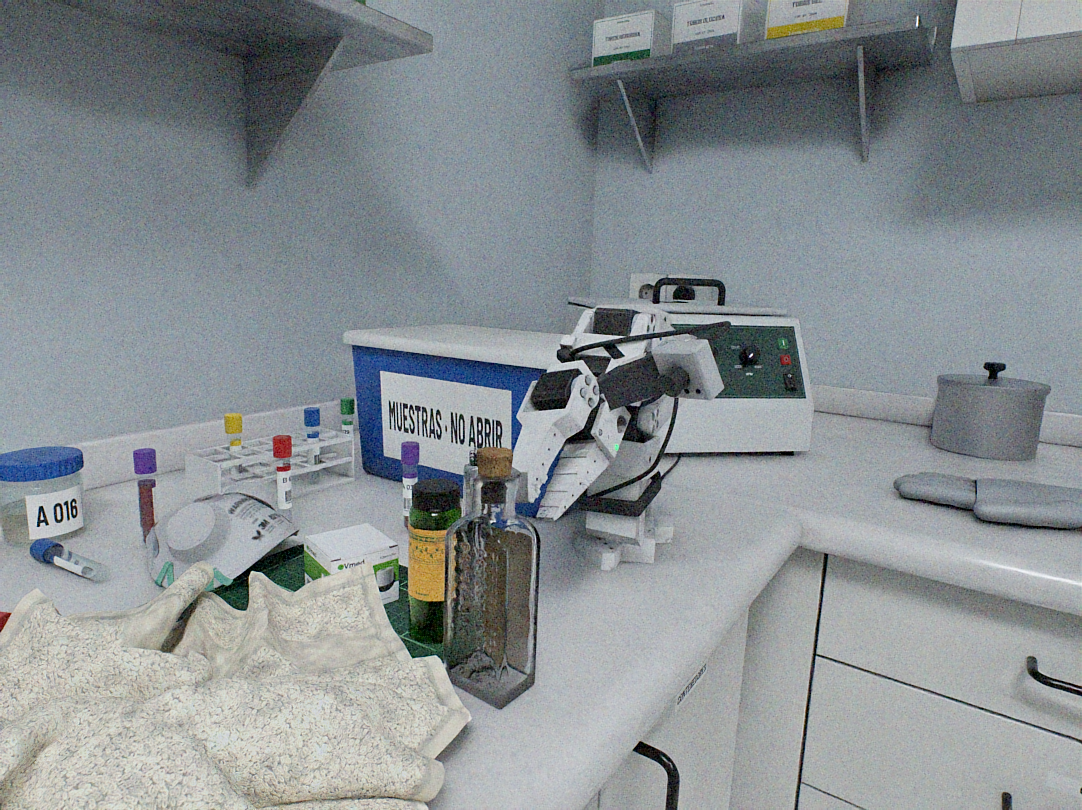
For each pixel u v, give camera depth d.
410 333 0.757
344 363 0.971
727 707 0.707
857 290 1.209
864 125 1.118
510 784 0.320
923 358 1.166
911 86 1.124
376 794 0.281
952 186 1.110
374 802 0.281
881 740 0.729
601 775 0.357
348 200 0.938
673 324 0.914
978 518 0.712
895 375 1.193
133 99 0.699
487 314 1.225
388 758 0.284
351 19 0.643
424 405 0.710
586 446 0.448
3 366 0.639
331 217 0.919
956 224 1.114
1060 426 1.057
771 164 1.263
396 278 1.031
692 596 0.514
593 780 0.350
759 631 0.789
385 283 1.014
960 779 0.690
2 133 0.615
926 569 0.646
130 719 0.247
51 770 0.231
